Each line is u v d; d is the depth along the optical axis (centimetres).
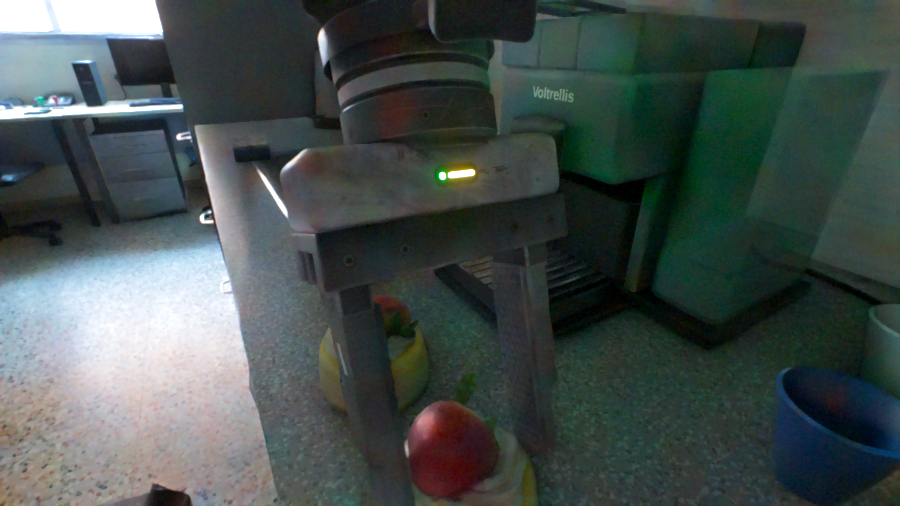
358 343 15.3
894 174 43.5
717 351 34.5
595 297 37.2
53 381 155.2
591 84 30.8
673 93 30.6
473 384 22.7
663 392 30.4
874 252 46.2
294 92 143.9
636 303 38.6
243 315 38.8
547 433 20.3
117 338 177.9
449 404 20.8
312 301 41.0
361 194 14.0
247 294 42.1
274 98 141.5
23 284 217.4
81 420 139.2
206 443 131.4
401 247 14.9
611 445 26.4
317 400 29.6
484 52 16.0
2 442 131.4
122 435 133.9
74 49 294.3
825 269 47.2
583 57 30.9
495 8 9.2
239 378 156.9
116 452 128.4
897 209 43.8
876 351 28.9
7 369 160.8
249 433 134.8
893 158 43.3
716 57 31.5
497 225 17.0
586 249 43.0
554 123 33.1
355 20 14.0
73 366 162.4
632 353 34.2
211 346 173.4
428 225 15.4
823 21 45.5
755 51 33.9
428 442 19.0
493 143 16.7
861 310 39.9
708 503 23.0
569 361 33.3
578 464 25.2
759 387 30.9
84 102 302.8
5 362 164.3
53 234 256.2
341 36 14.4
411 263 15.1
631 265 38.1
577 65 31.6
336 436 26.9
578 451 26.0
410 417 28.3
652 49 27.7
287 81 141.6
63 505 113.6
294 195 14.6
